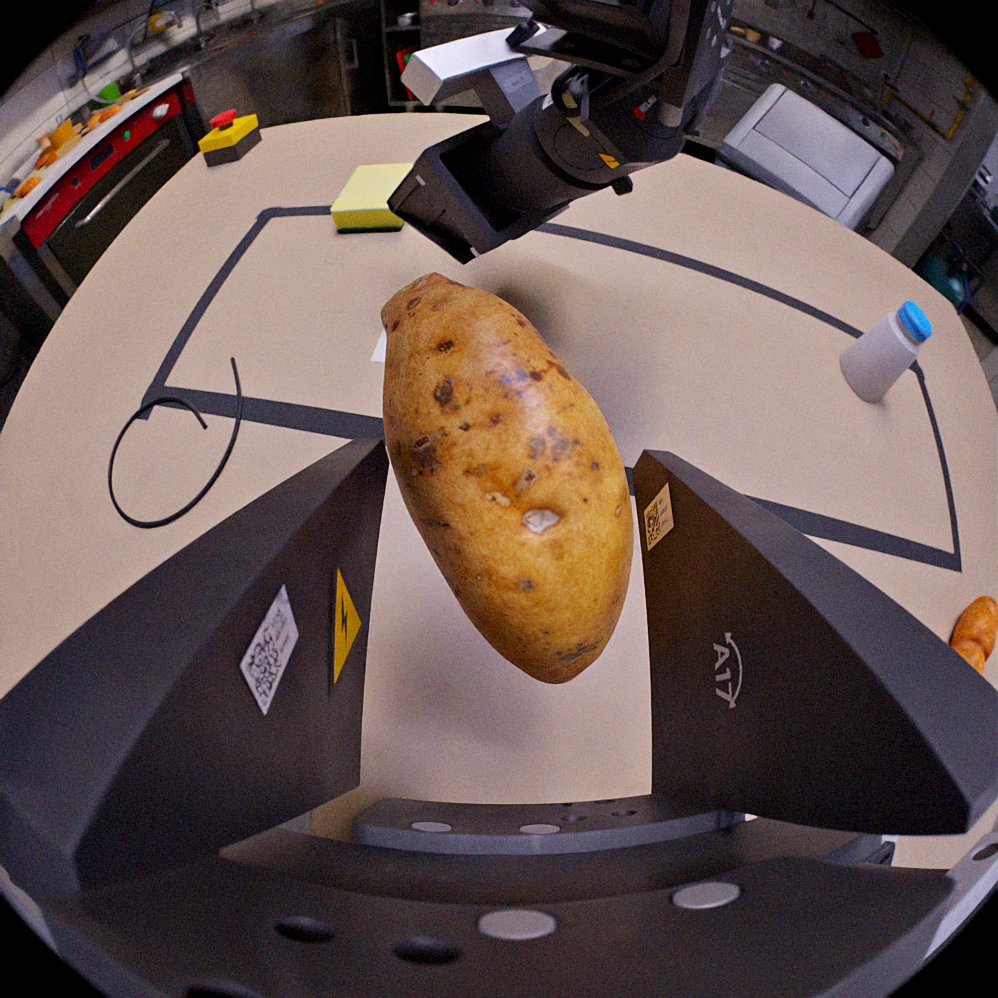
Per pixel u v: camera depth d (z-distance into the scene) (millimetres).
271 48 771
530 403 88
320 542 61
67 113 447
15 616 216
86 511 257
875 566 270
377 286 335
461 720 231
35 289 467
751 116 607
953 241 1139
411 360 92
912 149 923
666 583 82
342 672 68
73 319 333
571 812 60
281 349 311
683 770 63
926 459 311
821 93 981
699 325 337
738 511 65
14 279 400
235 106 819
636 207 395
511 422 87
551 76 1292
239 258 351
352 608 76
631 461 289
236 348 311
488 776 220
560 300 336
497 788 217
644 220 386
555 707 235
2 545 236
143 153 614
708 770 55
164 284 343
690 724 64
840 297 380
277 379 301
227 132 389
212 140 390
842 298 380
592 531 89
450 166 210
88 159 445
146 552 251
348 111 1439
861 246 443
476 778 219
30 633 214
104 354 312
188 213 391
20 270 398
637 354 321
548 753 226
